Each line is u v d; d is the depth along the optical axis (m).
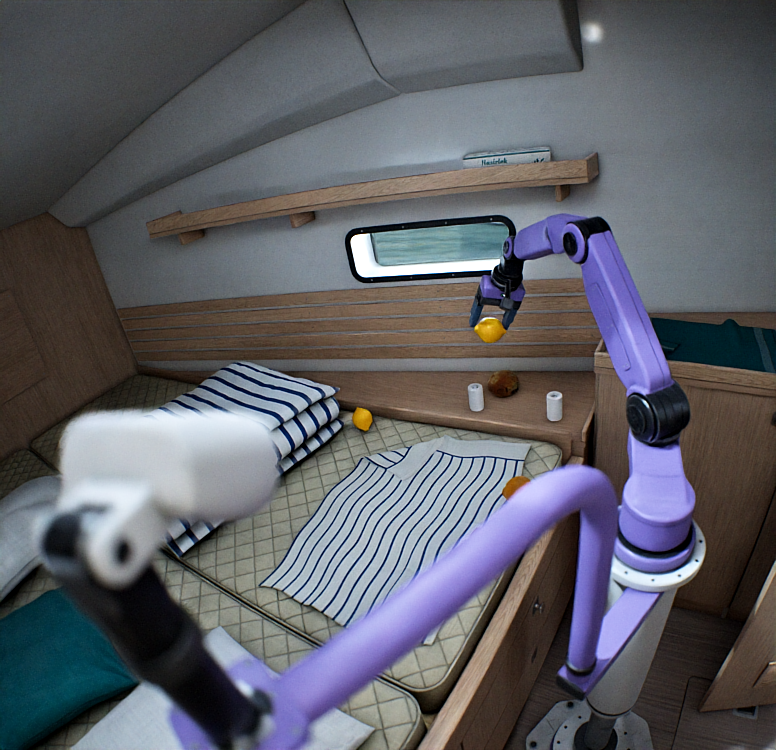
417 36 1.109
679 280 1.364
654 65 1.101
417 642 0.251
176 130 1.414
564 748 1.096
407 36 1.113
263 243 1.711
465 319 1.630
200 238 1.776
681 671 1.290
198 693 0.170
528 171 1.210
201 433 0.170
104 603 0.136
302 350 1.890
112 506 0.150
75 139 1.227
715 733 1.085
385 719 0.736
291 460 1.357
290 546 1.120
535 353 1.617
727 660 1.011
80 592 0.136
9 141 0.982
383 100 1.351
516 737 1.241
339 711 0.713
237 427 0.196
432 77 1.228
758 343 1.167
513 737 1.243
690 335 1.268
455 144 1.365
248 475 0.193
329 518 1.186
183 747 0.192
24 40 0.649
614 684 0.797
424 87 1.286
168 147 1.468
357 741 0.673
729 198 1.205
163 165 1.540
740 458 1.124
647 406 0.678
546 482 0.321
